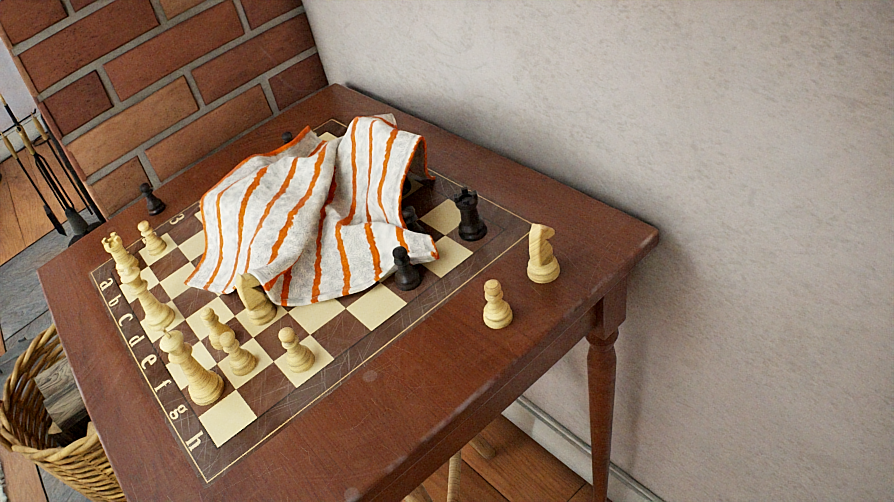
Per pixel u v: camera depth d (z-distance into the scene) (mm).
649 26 510
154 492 506
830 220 471
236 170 768
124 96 856
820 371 568
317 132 903
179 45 879
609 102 602
